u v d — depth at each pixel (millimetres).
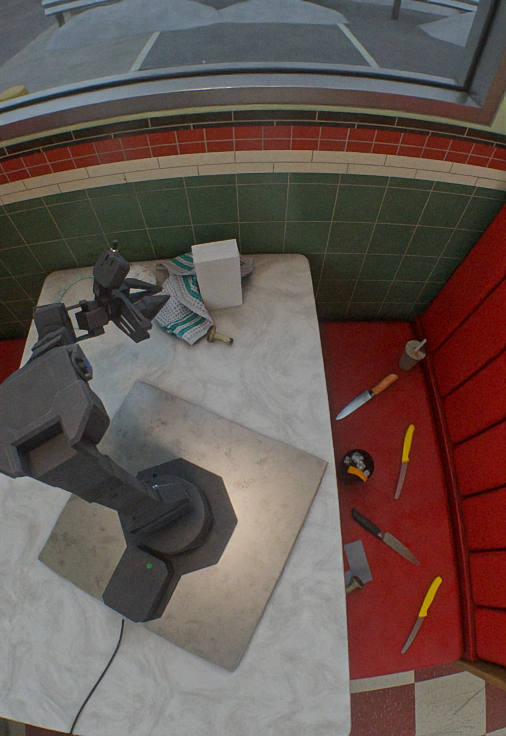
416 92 537
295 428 720
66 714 486
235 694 517
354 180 708
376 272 983
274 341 801
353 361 1112
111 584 540
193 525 557
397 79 557
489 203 734
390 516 920
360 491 951
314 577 604
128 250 874
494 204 735
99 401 283
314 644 553
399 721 1013
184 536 550
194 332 788
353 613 819
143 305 607
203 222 810
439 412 1030
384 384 1058
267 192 739
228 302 824
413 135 599
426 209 770
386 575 856
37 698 494
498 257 747
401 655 766
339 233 852
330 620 570
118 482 331
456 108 540
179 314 814
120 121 563
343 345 1136
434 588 823
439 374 1031
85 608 576
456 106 536
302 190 735
